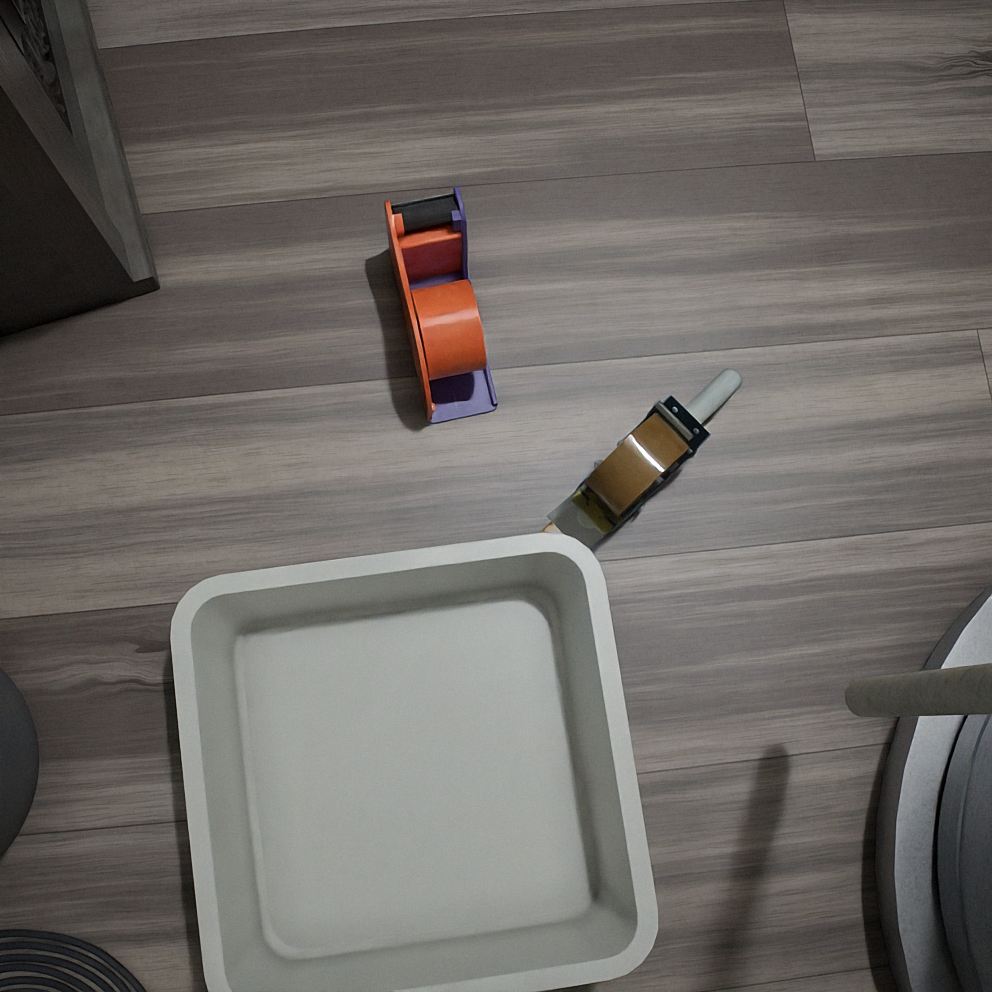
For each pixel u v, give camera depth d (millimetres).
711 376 979
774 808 905
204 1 1038
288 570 819
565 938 830
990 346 997
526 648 920
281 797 887
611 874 841
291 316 975
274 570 819
